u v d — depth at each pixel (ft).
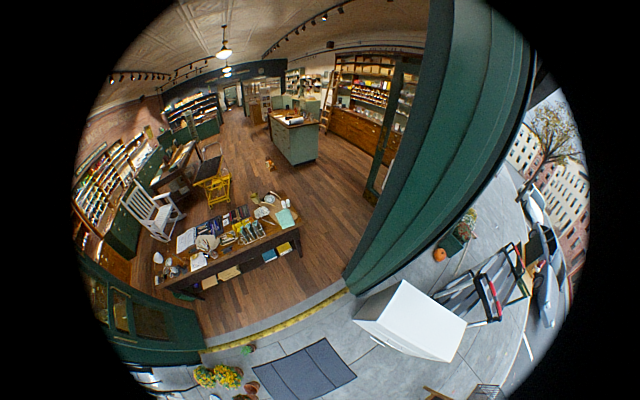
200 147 12.562
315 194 8.017
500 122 0.433
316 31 6.274
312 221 6.821
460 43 0.287
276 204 4.050
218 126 14.613
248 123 17.302
